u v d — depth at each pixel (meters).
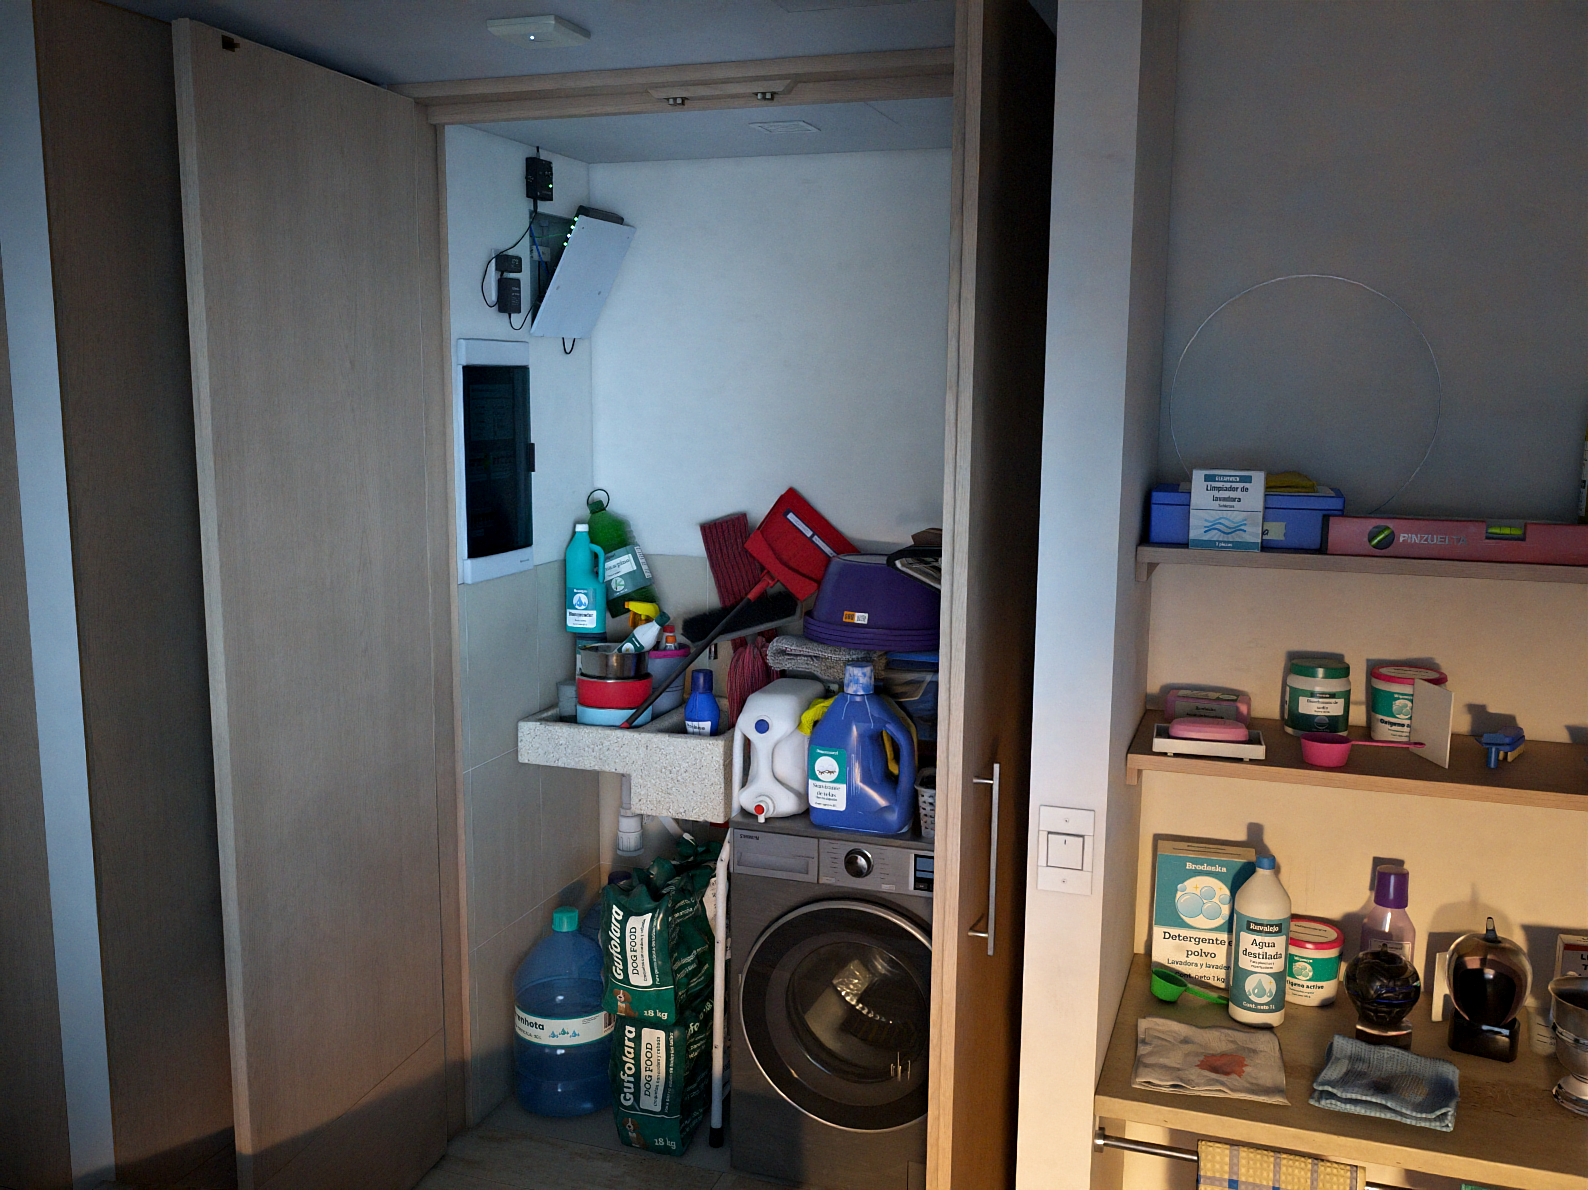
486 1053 3.509
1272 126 2.147
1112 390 1.775
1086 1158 1.934
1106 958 1.970
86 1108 2.538
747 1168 3.257
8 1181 2.633
